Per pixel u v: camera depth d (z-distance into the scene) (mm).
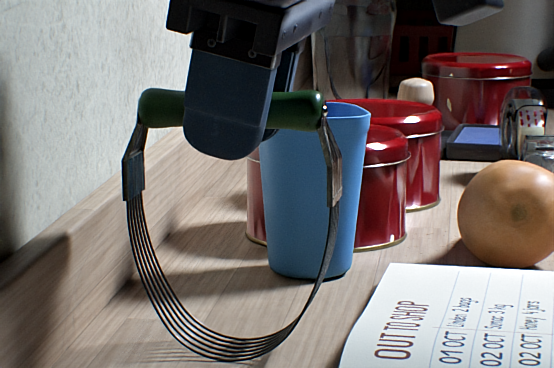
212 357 706
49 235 708
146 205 890
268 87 666
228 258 908
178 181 989
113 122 875
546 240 858
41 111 725
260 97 666
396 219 942
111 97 868
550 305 756
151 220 906
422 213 1040
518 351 669
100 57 839
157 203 922
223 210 1047
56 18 747
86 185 816
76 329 735
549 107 1548
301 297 820
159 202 928
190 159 1030
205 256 913
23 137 697
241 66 665
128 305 802
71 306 724
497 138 1281
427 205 1053
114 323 768
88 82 814
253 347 723
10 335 626
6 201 673
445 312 740
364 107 1088
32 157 712
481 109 1371
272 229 854
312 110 681
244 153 679
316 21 692
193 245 941
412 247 939
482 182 866
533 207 854
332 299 816
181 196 1001
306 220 841
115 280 815
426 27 1824
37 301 665
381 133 968
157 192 921
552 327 711
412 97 1174
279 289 837
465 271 827
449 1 623
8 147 674
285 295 824
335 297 820
